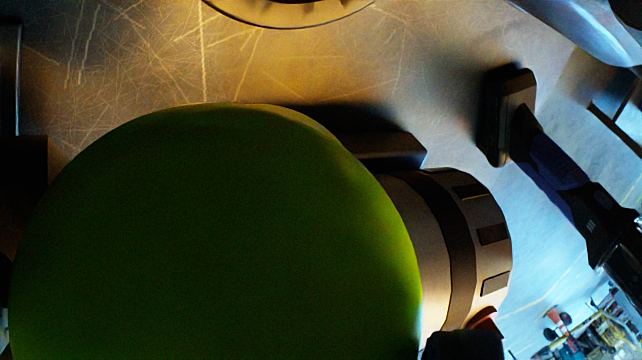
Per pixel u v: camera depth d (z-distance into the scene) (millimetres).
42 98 226
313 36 286
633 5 170
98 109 250
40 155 166
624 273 301
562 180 351
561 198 357
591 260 329
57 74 222
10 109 212
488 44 360
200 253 72
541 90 444
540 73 423
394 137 370
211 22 249
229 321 67
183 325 66
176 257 71
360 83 330
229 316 67
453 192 308
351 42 301
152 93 261
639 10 167
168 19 235
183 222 74
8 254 141
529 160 384
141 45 238
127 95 254
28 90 219
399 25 309
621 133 2102
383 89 344
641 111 2188
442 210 290
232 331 66
